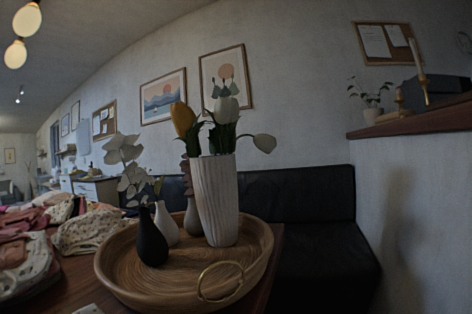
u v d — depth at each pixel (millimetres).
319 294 579
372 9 898
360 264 544
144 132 1727
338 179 1007
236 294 213
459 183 180
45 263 178
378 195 631
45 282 170
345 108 1090
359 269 522
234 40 1327
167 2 1243
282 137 1262
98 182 1580
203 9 1405
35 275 142
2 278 88
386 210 543
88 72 2052
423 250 273
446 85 439
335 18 1028
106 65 1987
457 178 187
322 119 1154
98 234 392
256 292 236
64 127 2642
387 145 532
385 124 498
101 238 386
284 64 1211
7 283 90
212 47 1399
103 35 1418
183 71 1491
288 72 1207
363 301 508
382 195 589
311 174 1069
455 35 598
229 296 192
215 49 1391
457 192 185
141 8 1227
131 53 1776
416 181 348
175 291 235
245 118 1346
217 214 367
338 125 1118
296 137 1227
